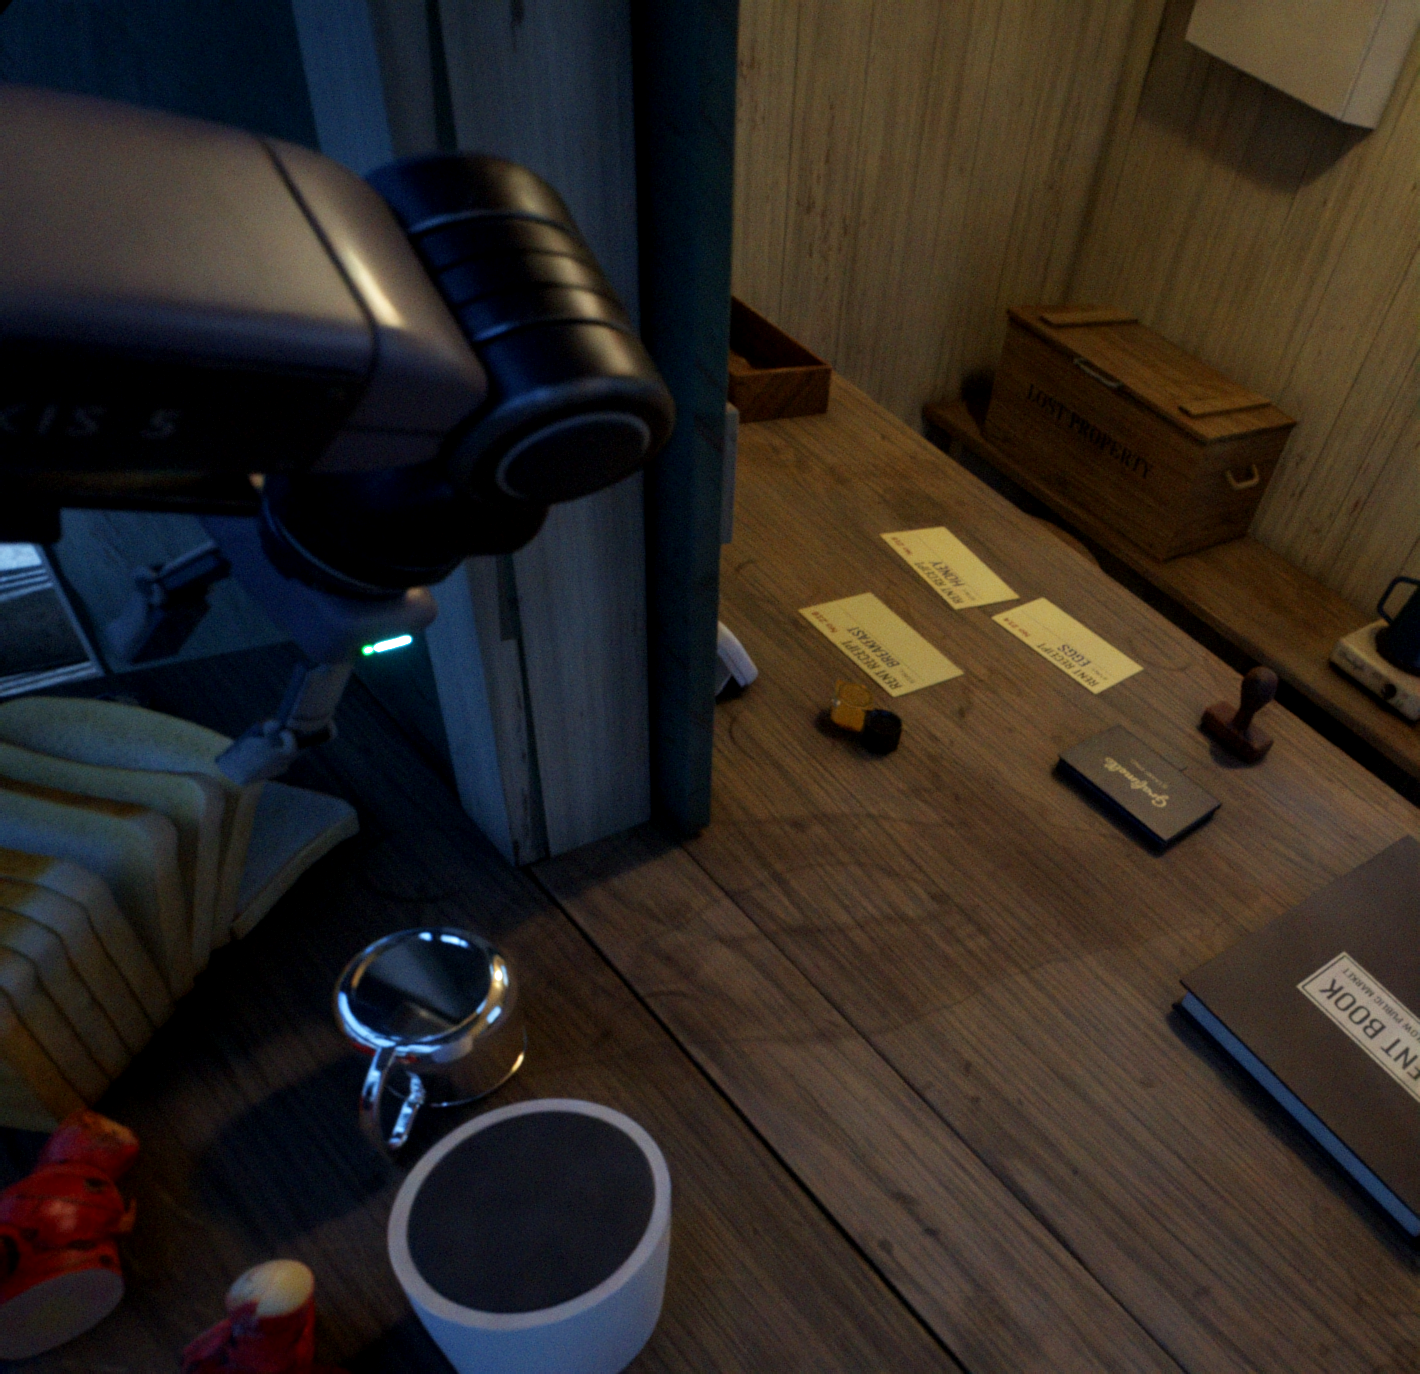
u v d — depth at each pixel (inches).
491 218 8.92
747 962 23.07
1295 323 81.04
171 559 35.80
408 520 10.07
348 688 24.94
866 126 69.22
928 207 76.87
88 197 6.39
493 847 23.11
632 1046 20.89
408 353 7.95
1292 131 75.27
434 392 8.35
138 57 19.03
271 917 20.41
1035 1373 18.91
